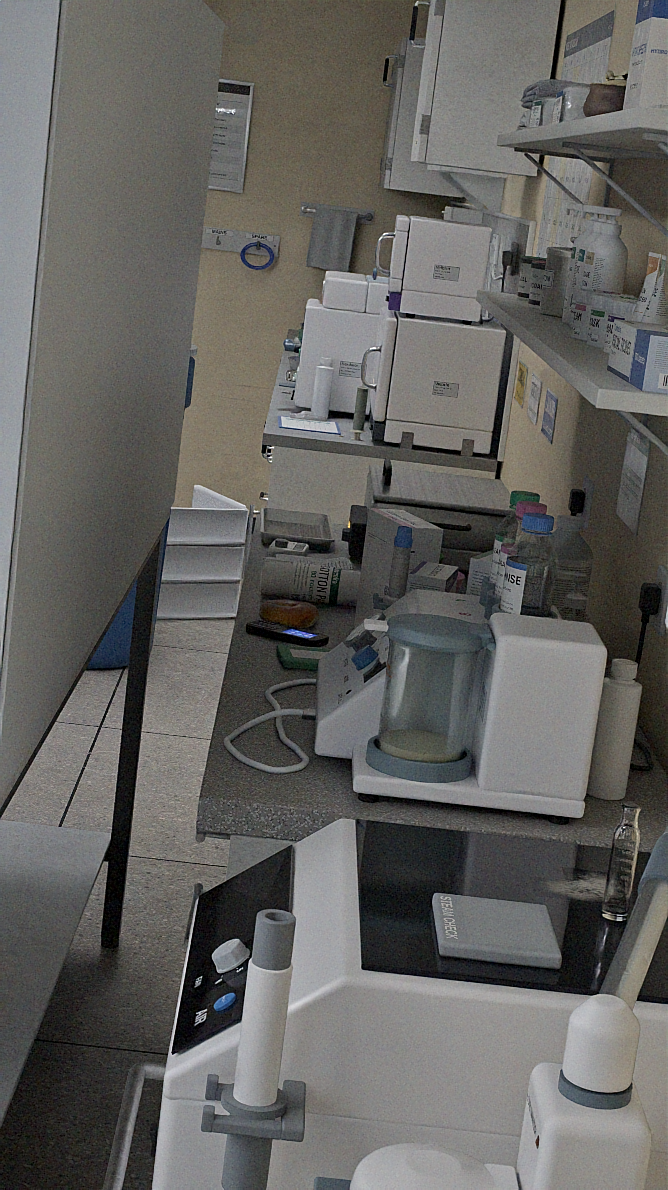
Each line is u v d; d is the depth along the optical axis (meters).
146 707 5.771
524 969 1.774
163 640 6.581
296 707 2.636
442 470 5.124
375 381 5.247
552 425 4.192
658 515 2.894
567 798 2.263
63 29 1.856
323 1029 1.733
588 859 2.092
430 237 5.052
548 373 4.391
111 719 5.608
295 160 8.316
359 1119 1.752
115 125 2.304
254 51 8.225
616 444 3.347
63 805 4.838
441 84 4.935
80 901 3.623
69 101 1.938
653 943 1.510
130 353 2.760
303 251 8.393
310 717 2.491
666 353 2.186
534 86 3.662
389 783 2.258
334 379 5.570
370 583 3.096
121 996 3.795
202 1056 1.741
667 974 1.803
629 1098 1.399
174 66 2.882
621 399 2.170
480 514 3.624
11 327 1.908
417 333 5.066
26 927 3.475
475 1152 1.757
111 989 3.821
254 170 8.325
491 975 1.752
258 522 3.948
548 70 4.928
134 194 2.577
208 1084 1.708
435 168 6.228
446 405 5.104
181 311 3.505
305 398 5.581
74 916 3.550
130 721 3.916
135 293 2.731
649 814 2.359
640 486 3.056
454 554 3.637
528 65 4.925
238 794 2.246
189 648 6.517
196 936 2.023
